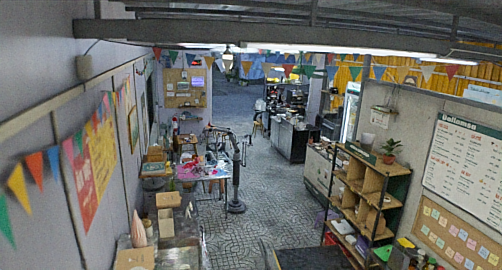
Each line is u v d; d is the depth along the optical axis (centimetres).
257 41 128.0
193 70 750.8
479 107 192.3
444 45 154.1
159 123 774.7
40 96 78.8
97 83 138.0
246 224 424.2
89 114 129.8
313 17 131.4
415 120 254.7
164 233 190.1
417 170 254.7
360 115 334.8
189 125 797.2
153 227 201.1
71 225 97.9
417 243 254.9
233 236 396.3
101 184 144.3
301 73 295.0
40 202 75.2
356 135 344.3
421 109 247.1
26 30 69.5
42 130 79.5
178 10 254.0
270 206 474.3
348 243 321.3
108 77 163.6
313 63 835.0
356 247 308.8
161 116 770.0
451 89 455.4
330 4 204.5
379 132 304.1
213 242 382.6
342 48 137.6
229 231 406.8
